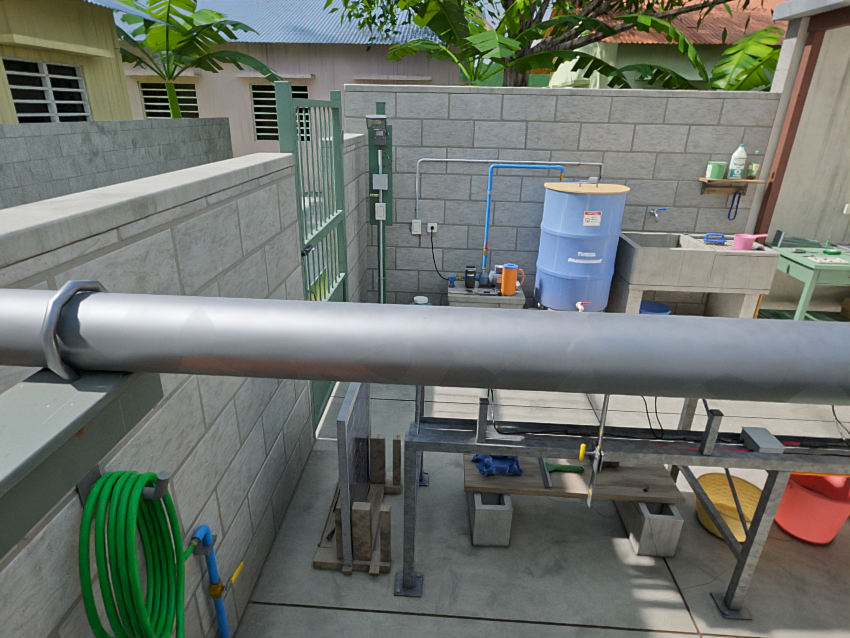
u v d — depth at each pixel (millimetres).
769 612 1848
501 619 1806
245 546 1798
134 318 143
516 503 2337
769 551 2107
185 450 1340
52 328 141
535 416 3007
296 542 2103
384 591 1898
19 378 804
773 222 3985
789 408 3143
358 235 3838
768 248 3647
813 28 3422
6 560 795
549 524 2222
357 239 3802
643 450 1624
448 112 3828
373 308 145
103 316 144
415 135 3905
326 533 2100
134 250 1086
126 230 1055
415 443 1651
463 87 3750
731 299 3889
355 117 3883
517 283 4217
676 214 4009
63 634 922
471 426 1833
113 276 1020
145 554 1156
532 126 3827
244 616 1794
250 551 1850
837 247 3919
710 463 1610
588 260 3584
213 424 1505
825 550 2118
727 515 2076
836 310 4224
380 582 1934
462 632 1755
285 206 2084
